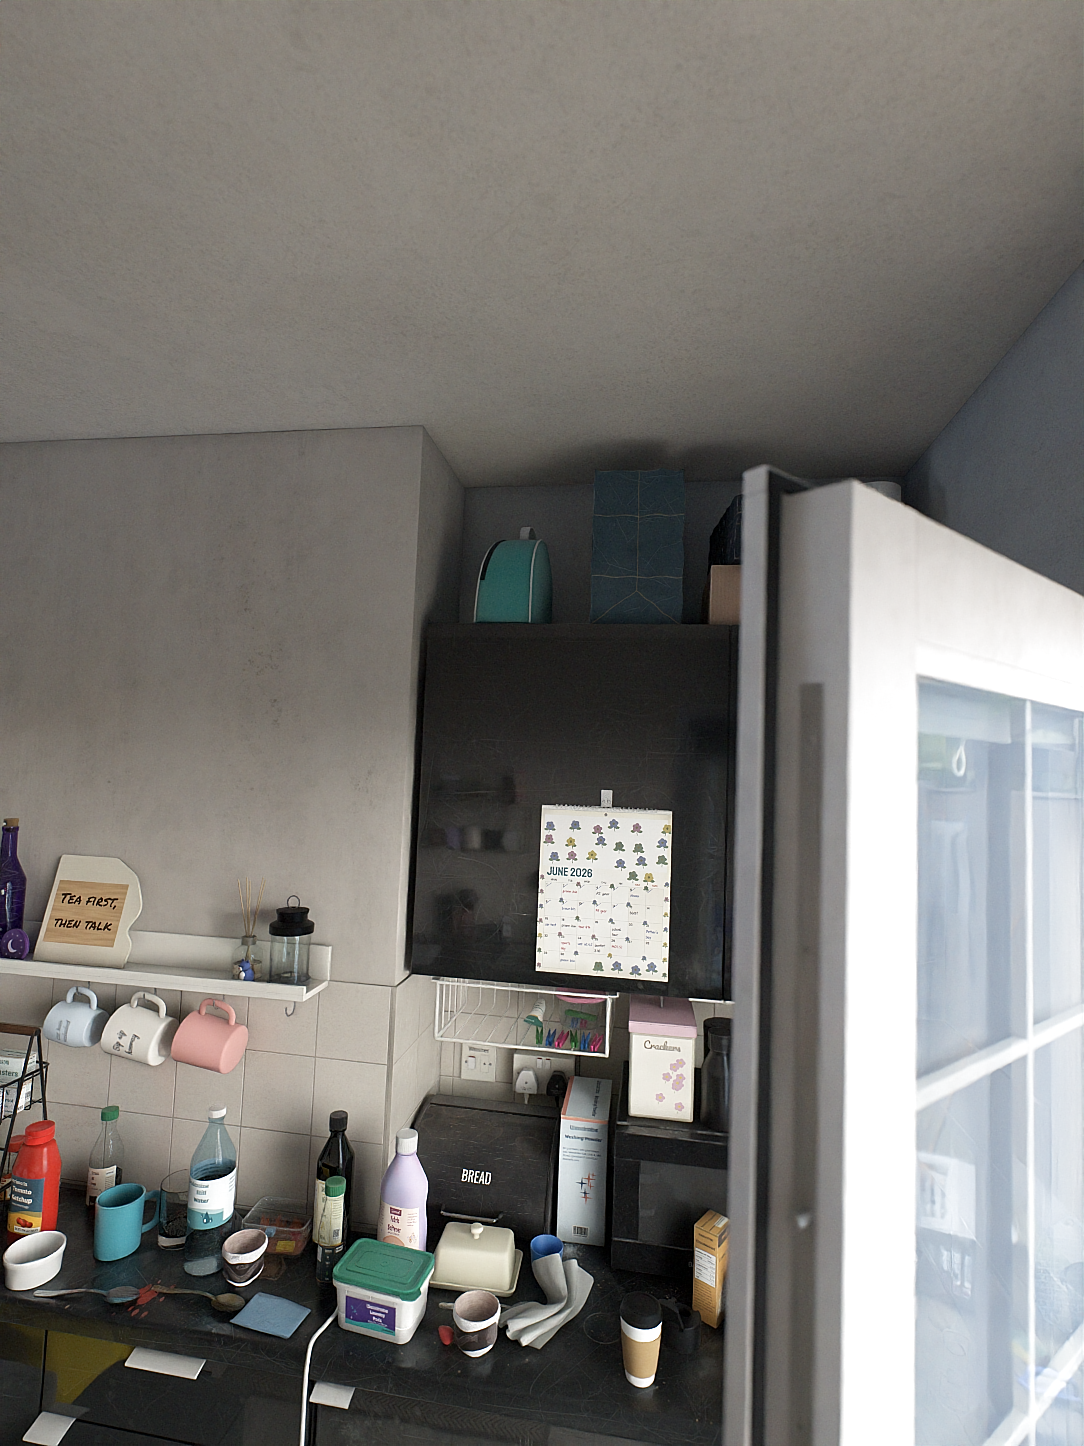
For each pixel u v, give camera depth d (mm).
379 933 1471
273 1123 1471
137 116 819
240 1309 1207
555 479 1795
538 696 1483
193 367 1343
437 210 941
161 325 1216
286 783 1526
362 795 1497
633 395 1382
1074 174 848
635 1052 1395
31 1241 1301
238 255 1039
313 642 1539
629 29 703
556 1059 1680
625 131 815
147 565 1617
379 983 1464
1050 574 1045
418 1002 1585
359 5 690
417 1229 1303
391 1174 1321
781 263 1013
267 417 1528
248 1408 1152
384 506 1535
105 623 1624
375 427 1551
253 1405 1151
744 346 1212
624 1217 1324
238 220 972
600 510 1512
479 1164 1470
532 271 1049
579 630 1479
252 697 1553
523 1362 1121
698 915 1402
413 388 1387
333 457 1562
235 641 1569
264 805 1531
